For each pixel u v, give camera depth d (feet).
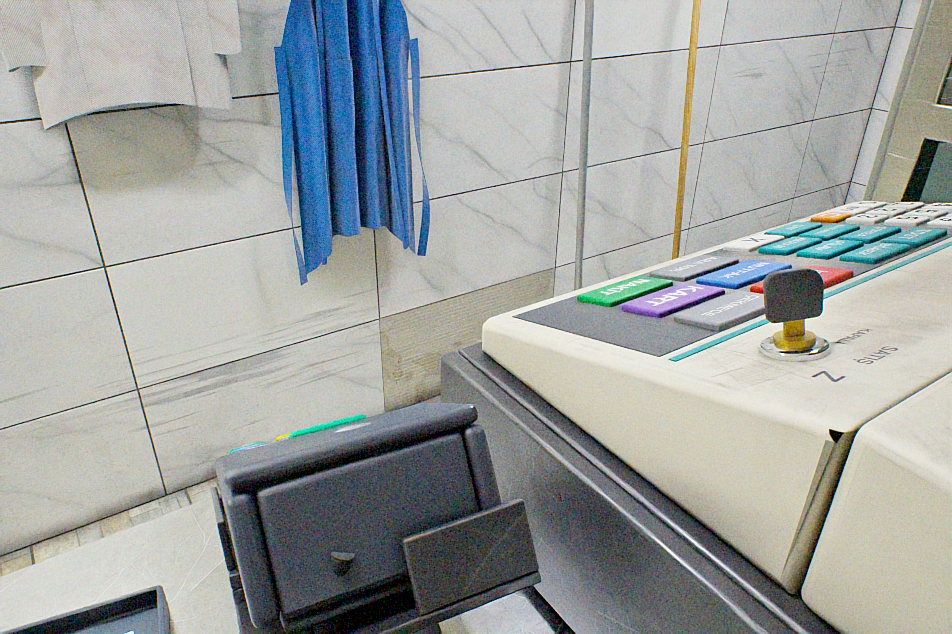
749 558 0.873
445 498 0.698
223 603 1.229
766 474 0.812
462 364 1.281
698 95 7.130
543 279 6.989
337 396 6.145
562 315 1.223
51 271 4.446
